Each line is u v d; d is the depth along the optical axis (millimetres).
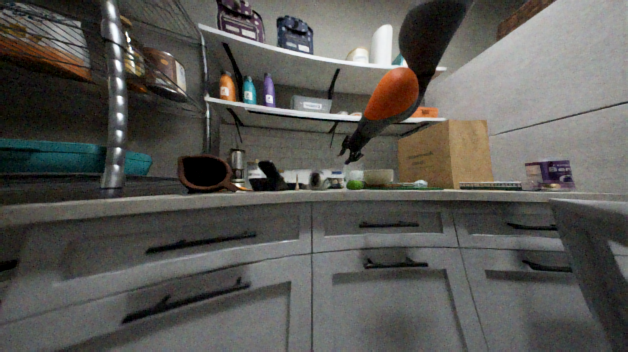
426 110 1041
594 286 478
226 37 818
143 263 381
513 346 538
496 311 533
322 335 429
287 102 1093
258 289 415
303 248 438
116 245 377
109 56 522
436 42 447
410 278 503
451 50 1408
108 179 488
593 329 588
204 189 454
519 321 552
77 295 358
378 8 1307
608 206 347
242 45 847
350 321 454
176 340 382
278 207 434
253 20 913
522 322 553
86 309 359
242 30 879
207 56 1021
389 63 1064
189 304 353
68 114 882
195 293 385
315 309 431
